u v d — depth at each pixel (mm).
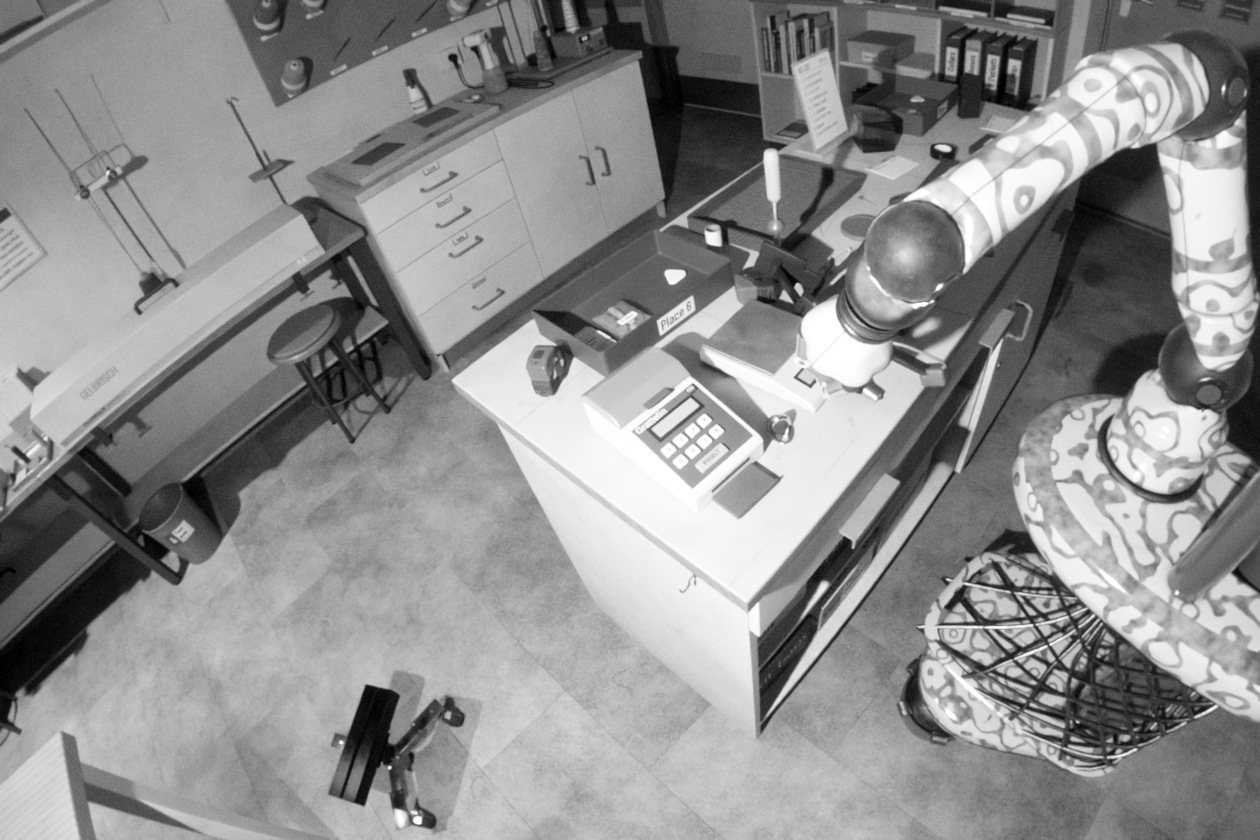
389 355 2679
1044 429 727
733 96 3683
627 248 1070
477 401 962
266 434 2504
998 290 918
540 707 1493
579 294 1050
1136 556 575
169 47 1597
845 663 1408
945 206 382
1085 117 340
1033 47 2027
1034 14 1846
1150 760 1034
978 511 1590
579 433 865
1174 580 530
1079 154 349
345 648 1711
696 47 3600
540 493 1215
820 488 723
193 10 1589
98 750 1567
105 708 1679
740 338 874
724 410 770
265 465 2363
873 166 1220
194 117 1779
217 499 2290
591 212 2620
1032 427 742
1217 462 615
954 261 378
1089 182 2371
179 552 1980
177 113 1729
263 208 2132
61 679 1794
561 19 3423
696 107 3986
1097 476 655
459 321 2404
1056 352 1903
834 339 513
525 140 2215
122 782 772
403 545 1938
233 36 1732
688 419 764
